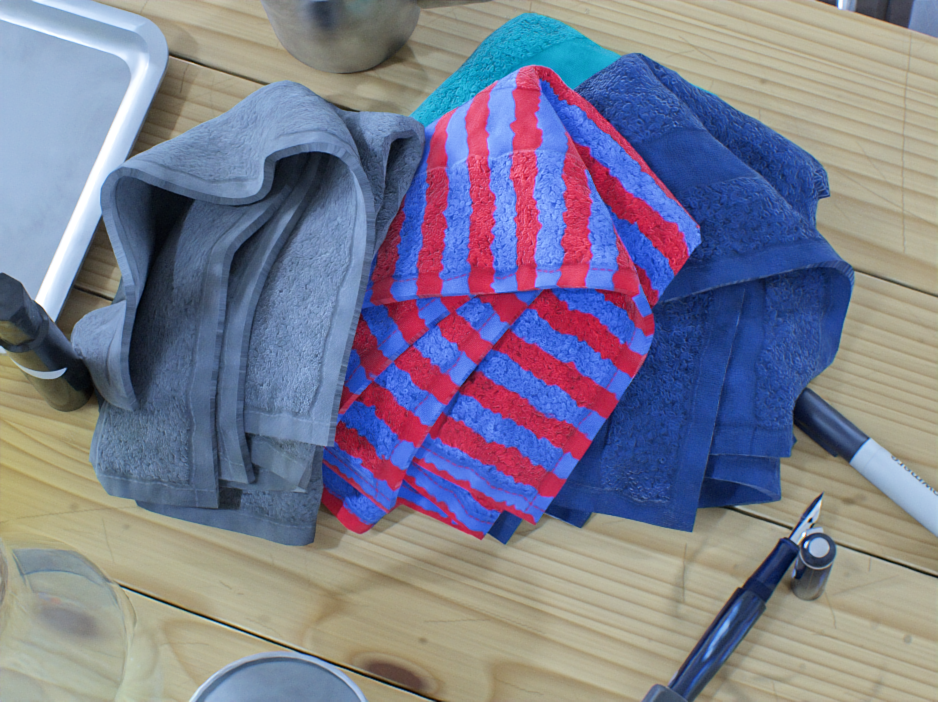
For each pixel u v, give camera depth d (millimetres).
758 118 1048
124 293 1048
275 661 887
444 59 1076
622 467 979
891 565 977
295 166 1007
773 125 1046
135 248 1007
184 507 1018
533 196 953
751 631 976
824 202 1032
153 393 1002
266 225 1002
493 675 984
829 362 1000
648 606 985
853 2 1632
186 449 995
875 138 1038
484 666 986
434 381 965
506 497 979
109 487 1014
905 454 991
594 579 992
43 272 1063
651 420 975
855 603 974
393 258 982
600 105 990
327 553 1010
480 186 970
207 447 990
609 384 960
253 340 985
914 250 1019
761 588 968
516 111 968
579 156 962
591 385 963
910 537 980
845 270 985
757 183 978
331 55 1058
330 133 978
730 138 1002
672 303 984
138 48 1088
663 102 984
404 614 997
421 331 968
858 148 1038
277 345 977
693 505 979
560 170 954
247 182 1008
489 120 973
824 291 999
